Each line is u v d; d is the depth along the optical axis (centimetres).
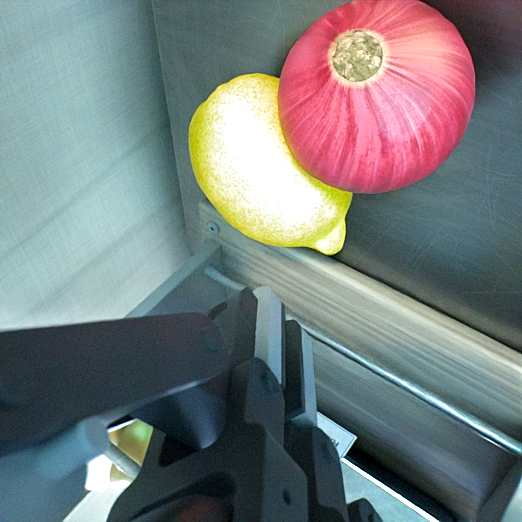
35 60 37.6
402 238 31.4
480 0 21.5
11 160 39.4
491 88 23.3
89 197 46.4
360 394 41.8
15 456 6.5
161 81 48.9
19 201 41.1
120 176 48.5
